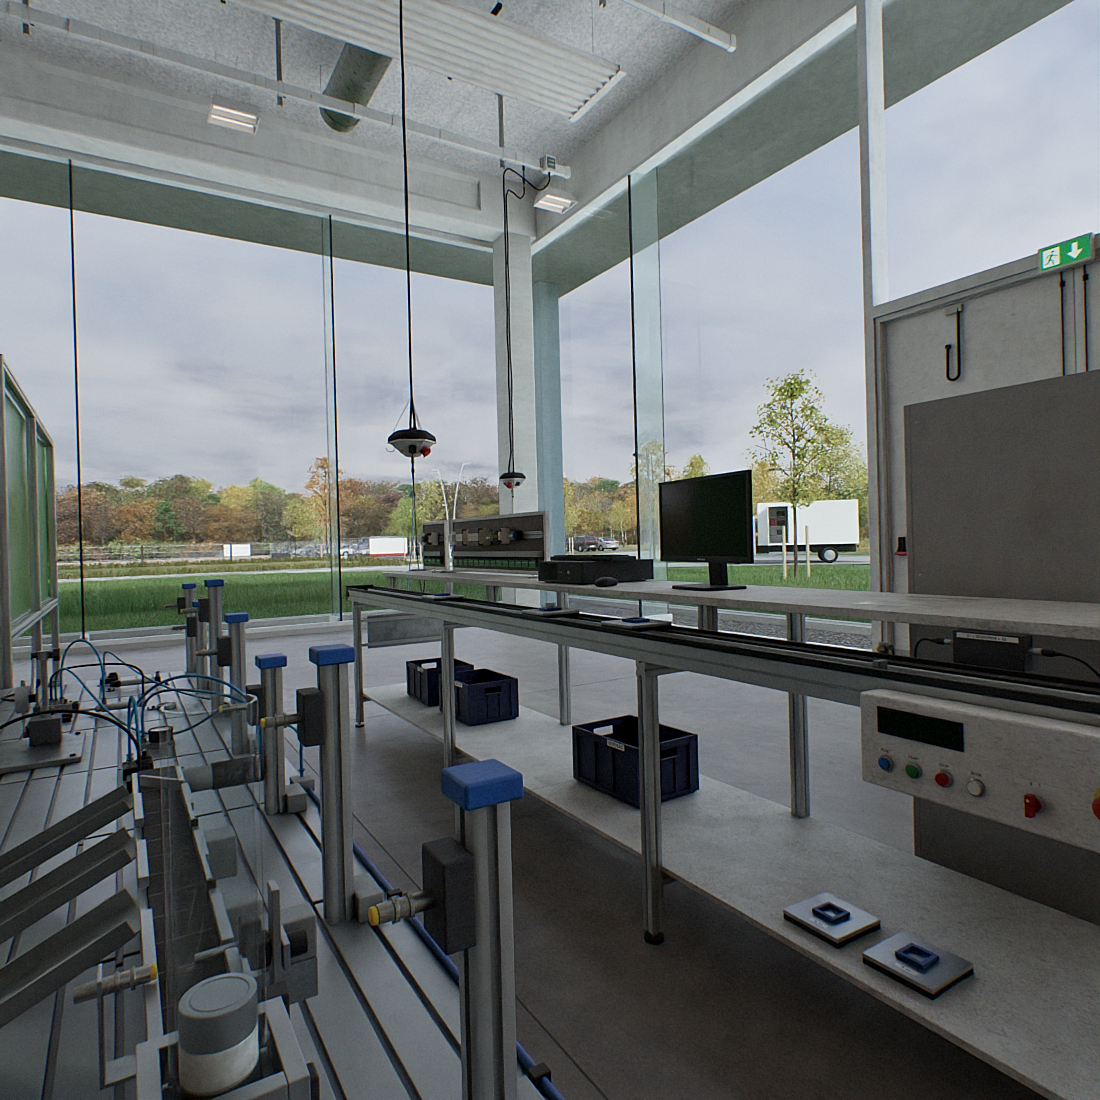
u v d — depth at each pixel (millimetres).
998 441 1983
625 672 6299
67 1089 577
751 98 7909
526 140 9752
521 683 5932
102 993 509
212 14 7306
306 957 598
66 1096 569
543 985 1893
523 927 2180
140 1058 396
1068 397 1835
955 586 2095
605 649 2231
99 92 8142
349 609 13824
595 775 2721
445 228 10608
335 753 825
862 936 1691
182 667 7198
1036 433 1901
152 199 9824
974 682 1398
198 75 8239
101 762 1474
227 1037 378
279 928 542
